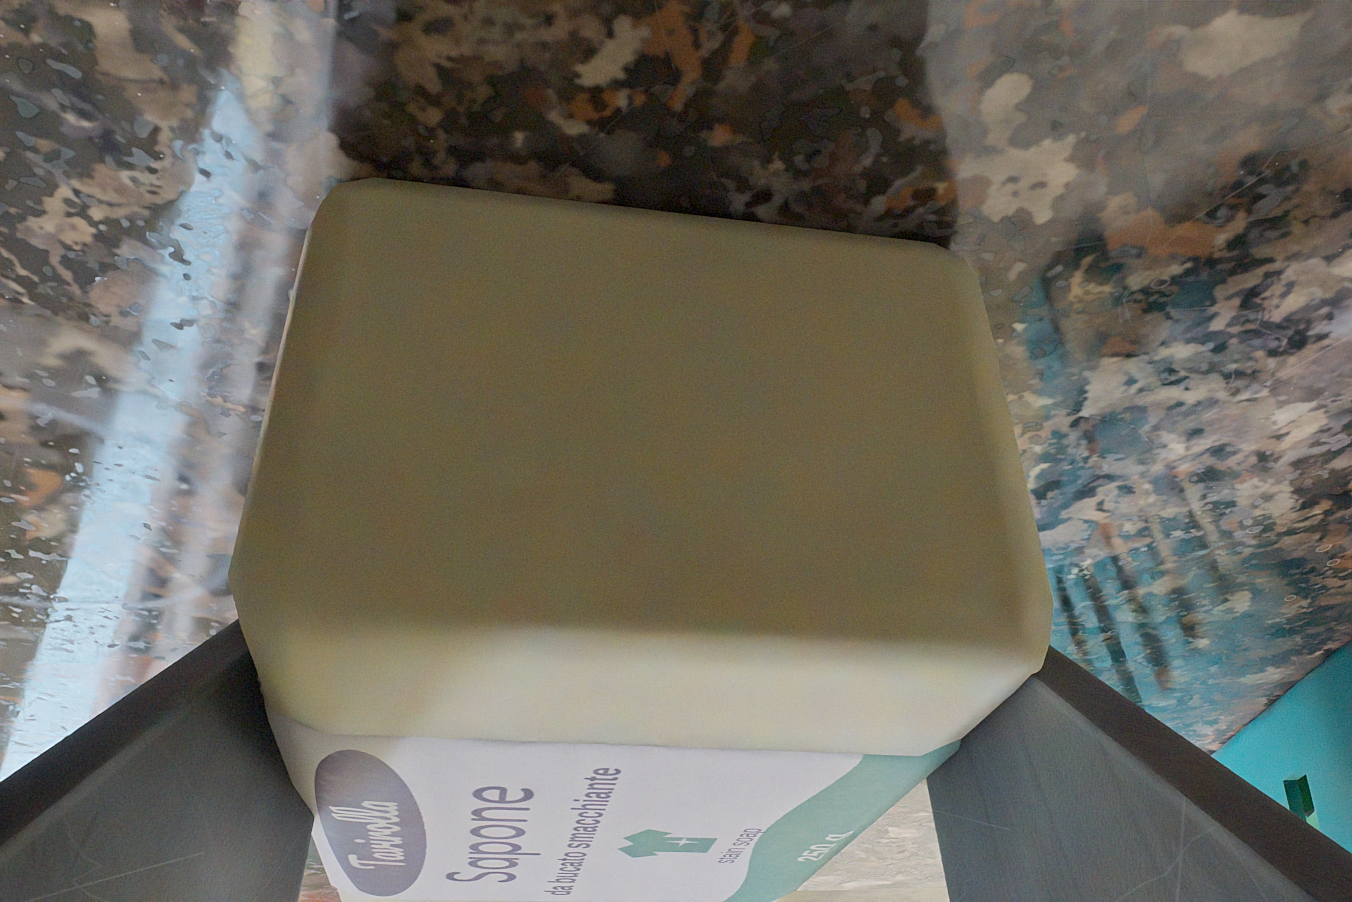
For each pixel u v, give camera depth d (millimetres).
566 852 111
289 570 67
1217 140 89
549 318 81
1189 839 57
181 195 91
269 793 89
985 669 76
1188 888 57
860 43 81
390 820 100
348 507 70
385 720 80
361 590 68
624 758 87
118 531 137
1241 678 187
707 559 72
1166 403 119
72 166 88
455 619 69
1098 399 118
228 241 96
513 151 88
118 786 63
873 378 84
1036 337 109
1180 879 57
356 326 78
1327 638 173
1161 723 68
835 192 93
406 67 81
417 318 79
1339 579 156
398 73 82
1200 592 159
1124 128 88
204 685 75
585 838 107
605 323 82
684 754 87
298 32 79
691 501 75
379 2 77
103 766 61
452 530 70
